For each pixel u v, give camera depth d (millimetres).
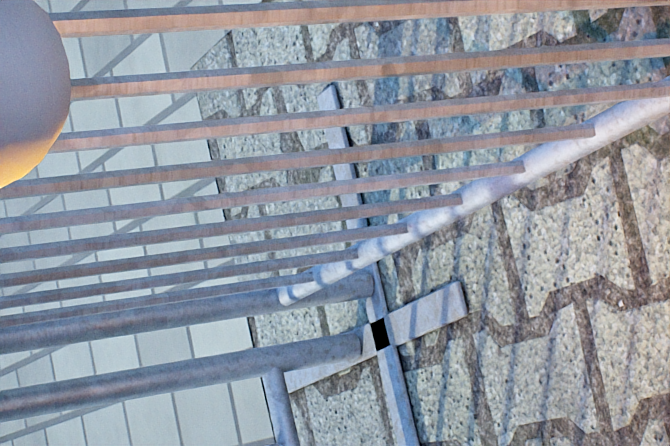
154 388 2012
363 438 2206
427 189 2003
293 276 1944
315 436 2326
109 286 1705
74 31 869
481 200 1642
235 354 2077
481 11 1003
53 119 78
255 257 2427
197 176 1271
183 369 2032
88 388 1968
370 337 2141
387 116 1228
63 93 79
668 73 1606
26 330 1878
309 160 1320
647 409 1689
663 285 1647
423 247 2027
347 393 2232
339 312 2225
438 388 2029
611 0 1054
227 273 1775
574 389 1792
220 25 913
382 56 2058
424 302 2017
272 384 2091
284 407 2086
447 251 1980
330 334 2254
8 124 76
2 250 1421
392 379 2104
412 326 2048
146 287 1728
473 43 1886
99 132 1113
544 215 1803
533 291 1836
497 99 1281
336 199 2200
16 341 1871
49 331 1891
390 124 2062
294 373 2338
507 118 1844
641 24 1631
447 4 989
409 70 1107
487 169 1544
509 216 1860
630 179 1671
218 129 1156
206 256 1640
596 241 1729
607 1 1053
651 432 1686
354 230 1730
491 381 1928
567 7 1039
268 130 1178
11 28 76
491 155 1878
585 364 1770
